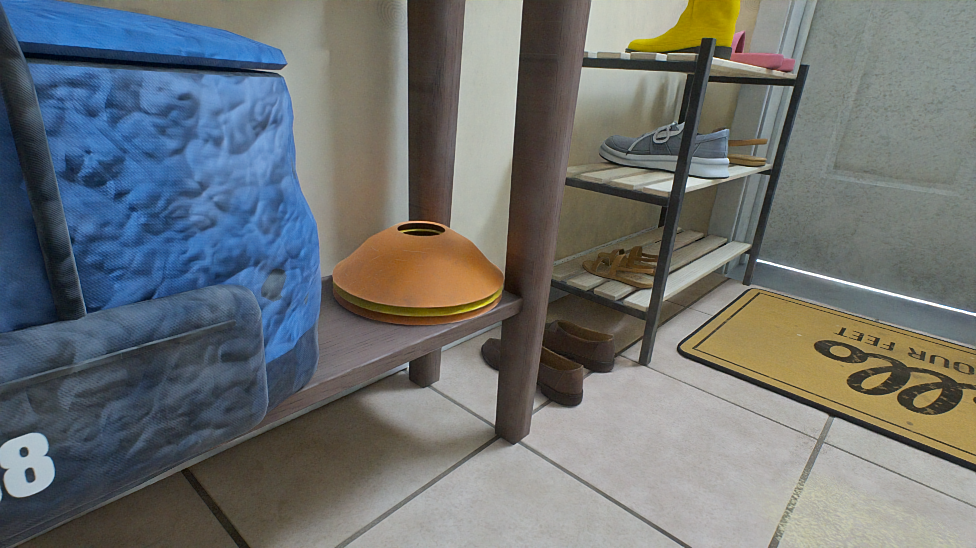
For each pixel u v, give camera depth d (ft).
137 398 0.814
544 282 1.945
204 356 0.874
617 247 3.758
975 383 2.892
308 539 1.653
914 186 3.820
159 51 0.810
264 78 0.992
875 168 3.937
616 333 3.181
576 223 3.583
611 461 2.093
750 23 3.900
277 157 1.042
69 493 0.782
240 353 0.921
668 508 1.884
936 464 2.247
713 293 3.946
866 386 2.765
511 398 2.085
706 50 2.307
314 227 1.176
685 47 2.893
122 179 0.808
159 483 1.828
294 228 1.103
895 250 3.954
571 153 3.292
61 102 0.731
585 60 2.695
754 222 4.430
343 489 1.854
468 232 2.755
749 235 4.472
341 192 2.100
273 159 1.032
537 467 2.029
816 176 4.179
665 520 1.831
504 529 1.741
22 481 0.732
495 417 2.304
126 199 0.815
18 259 0.731
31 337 0.726
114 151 0.793
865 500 2.008
